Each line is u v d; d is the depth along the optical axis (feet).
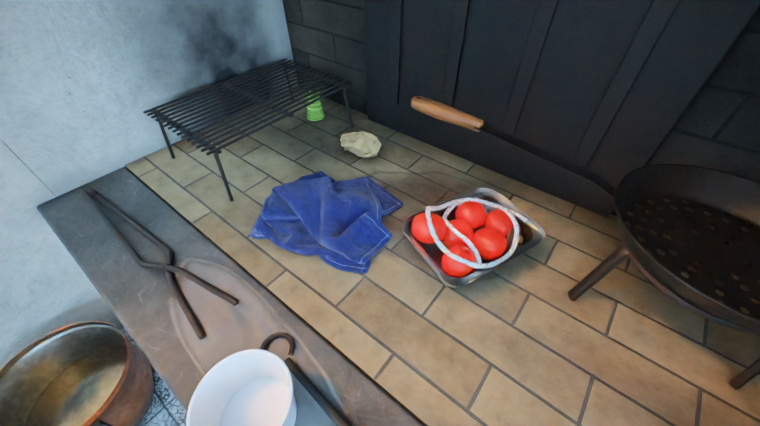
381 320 1.641
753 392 1.413
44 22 1.896
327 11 2.712
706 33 1.410
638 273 1.847
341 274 1.835
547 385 1.430
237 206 2.221
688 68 1.507
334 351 1.532
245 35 2.843
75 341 2.598
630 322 1.638
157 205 2.225
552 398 1.393
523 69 1.936
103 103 2.278
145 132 2.567
